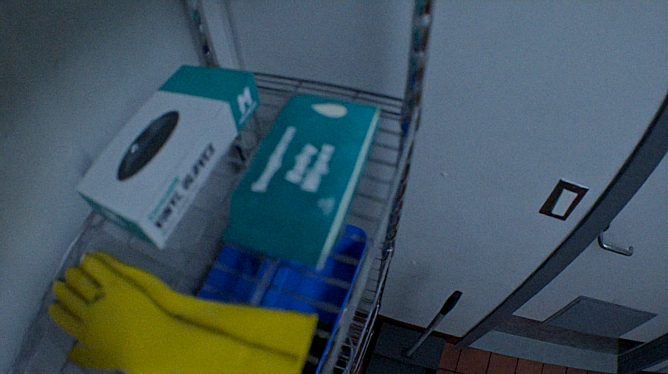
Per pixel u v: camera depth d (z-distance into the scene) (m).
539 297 1.110
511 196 0.647
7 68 0.225
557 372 1.335
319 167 0.332
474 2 0.390
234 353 0.272
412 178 0.727
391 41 0.495
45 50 0.264
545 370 1.356
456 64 0.481
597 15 0.309
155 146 0.367
